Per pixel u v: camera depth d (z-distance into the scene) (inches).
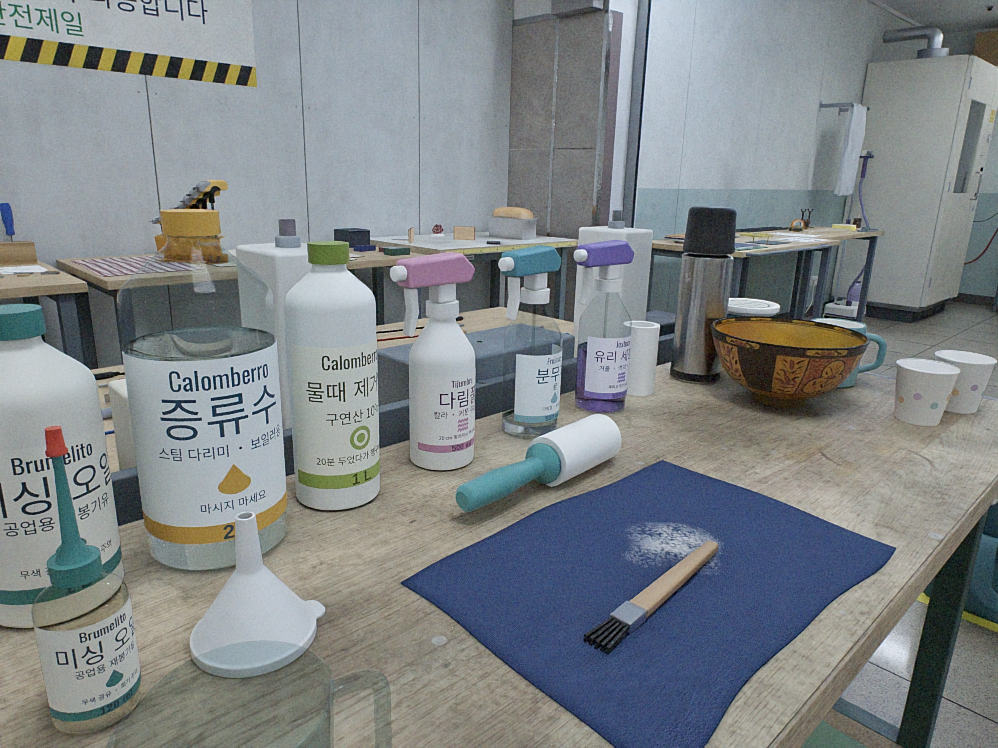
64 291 75.34
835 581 21.18
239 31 105.56
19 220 91.51
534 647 17.87
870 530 24.48
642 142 147.52
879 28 220.44
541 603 19.73
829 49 199.20
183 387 19.12
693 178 164.32
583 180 136.28
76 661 14.23
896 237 221.96
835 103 199.68
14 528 17.25
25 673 16.59
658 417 35.52
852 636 18.72
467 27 134.80
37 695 15.91
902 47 237.30
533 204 146.98
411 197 134.33
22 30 87.41
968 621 71.08
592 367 35.21
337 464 24.26
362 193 126.59
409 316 26.67
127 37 95.51
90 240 97.77
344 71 118.94
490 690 16.42
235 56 105.94
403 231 134.76
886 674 63.07
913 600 22.12
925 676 42.30
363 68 121.30
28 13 87.45
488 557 22.02
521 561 21.86
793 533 24.02
